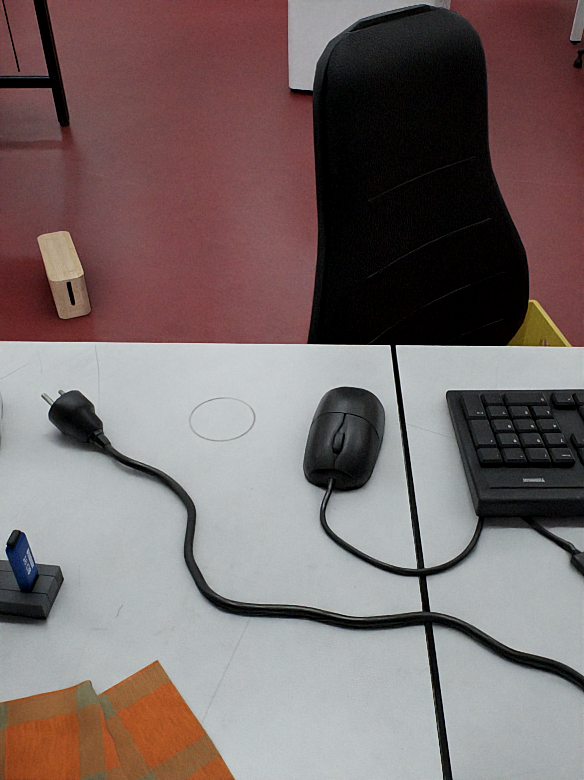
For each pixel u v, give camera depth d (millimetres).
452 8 5308
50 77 3515
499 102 3876
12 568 506
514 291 1046
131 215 2947
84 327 2369
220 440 661
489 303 1031
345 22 3699
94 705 470
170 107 3852
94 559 564
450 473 629
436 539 576
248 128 3630
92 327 2369
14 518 595
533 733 462
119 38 4796
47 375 733
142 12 5278
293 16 3752
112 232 2843
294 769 446
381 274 871
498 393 677
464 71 855
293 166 3291
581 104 3844
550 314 2408
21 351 763
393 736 461
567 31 4847
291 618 524
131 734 462
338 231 824
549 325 1927
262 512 598
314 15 3720
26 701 478
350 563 560
